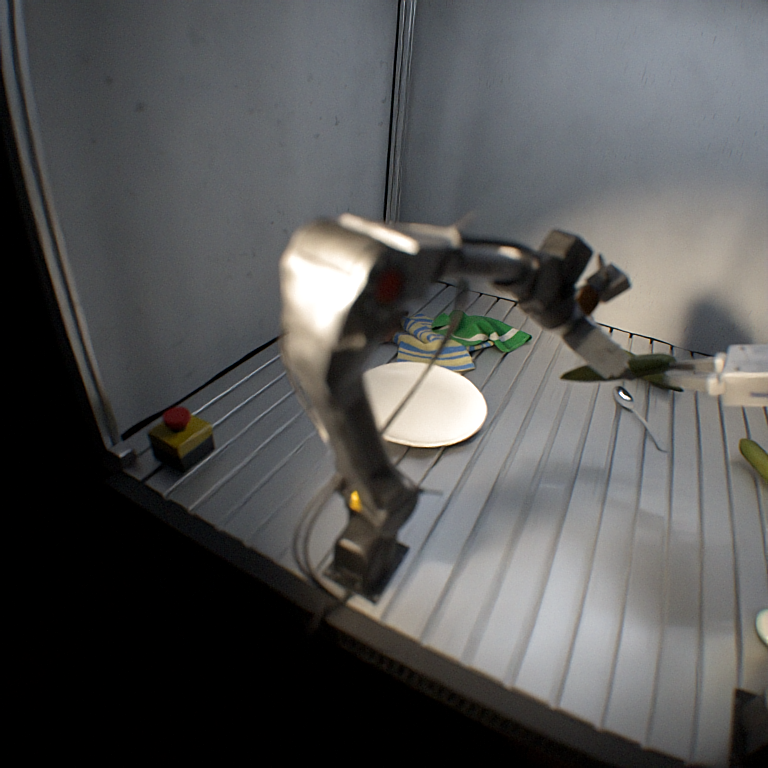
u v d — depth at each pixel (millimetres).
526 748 997
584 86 1000
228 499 677
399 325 1144
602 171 1063
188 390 875
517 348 1097
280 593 566
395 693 1095
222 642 1168
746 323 1062
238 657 1140
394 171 1279
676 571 612
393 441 803
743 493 739
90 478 1589
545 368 1031
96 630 1154
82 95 539
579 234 1154
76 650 1103
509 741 1010
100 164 594
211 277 843
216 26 672
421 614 551
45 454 1663
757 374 529
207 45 670
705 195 985
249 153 829
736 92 863
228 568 609
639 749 429
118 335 713
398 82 1153
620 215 1089
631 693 477
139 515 680
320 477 724
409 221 1362
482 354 1065
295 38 814
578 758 442
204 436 727
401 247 330
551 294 569
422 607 559
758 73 826
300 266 352
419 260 350
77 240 602
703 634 536
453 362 1015
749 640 524
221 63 708
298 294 358
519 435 855
